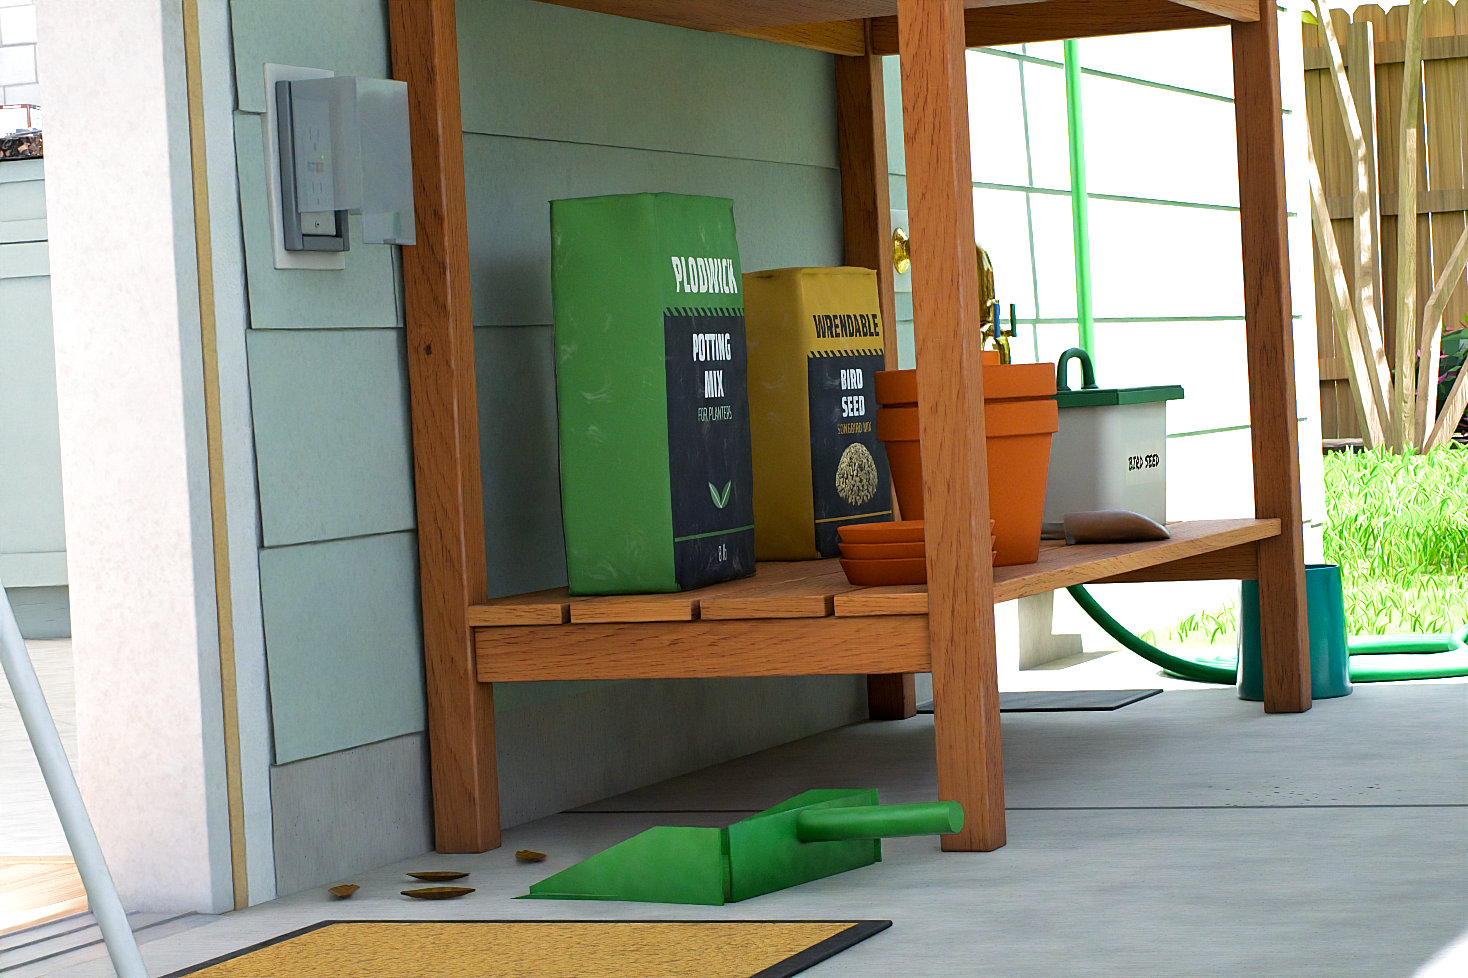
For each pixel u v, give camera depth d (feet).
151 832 9.756
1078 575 11.204
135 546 9.734
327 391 10.360
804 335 12.304
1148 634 17.123
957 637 10.171
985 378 11.199
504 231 11.460
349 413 10.471
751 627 10.429
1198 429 19.059
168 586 9.703
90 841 5.876
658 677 10.542
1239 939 8.414
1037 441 11.320
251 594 9.940
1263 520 13.504
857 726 14.020
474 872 10.324
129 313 9.708
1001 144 16.173
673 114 12.739
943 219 10.130
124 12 9.672
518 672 10.702
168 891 9.746
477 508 10.805
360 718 10.441
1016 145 16.376
